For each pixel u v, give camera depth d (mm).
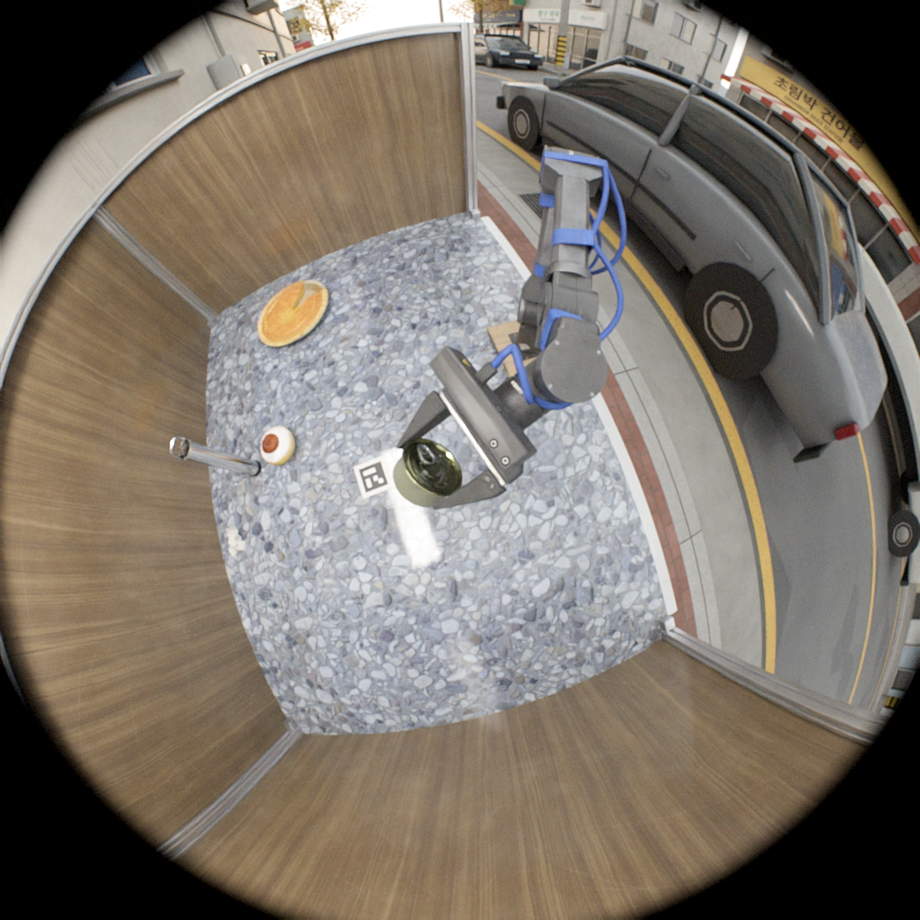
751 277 890
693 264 1255
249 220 527
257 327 730
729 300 1111
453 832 170
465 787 272
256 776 251
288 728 449
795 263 620
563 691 483
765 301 871
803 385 832
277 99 243
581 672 498
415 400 647
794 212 459
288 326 688
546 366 225
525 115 1694
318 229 673
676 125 709
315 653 528
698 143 699
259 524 599
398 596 557
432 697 500
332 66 215
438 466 342
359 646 532
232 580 569
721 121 448
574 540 567
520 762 309
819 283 525
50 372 157
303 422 650
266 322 701
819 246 423
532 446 242
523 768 292
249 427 656
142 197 246
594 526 571
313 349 694
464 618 542
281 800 207
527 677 504
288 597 560
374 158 517
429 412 328
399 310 706
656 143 921
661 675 384
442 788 276
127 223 269
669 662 407
